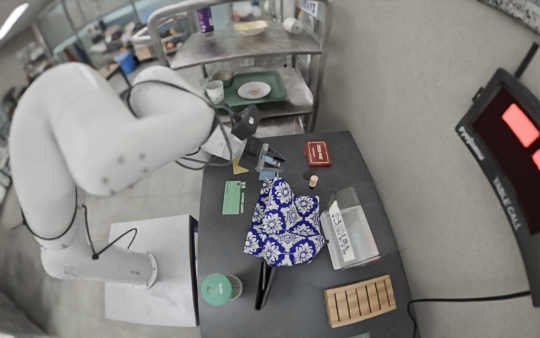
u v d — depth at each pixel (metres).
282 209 0.396
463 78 0.178
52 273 0.128
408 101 0.313
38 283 0.696
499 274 0.126
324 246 0.393
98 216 1.287
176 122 0.166
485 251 0.159
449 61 0.193
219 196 0.460
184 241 0.459
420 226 0.312
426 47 0.229
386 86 0.373
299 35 0.563
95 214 1.294
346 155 0.544
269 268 0.364
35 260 0.823
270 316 0.306
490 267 0.144
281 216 0.396
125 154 0.119
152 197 1.450
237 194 0.462
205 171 0.503
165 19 0.469
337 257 0.345
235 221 0.424
